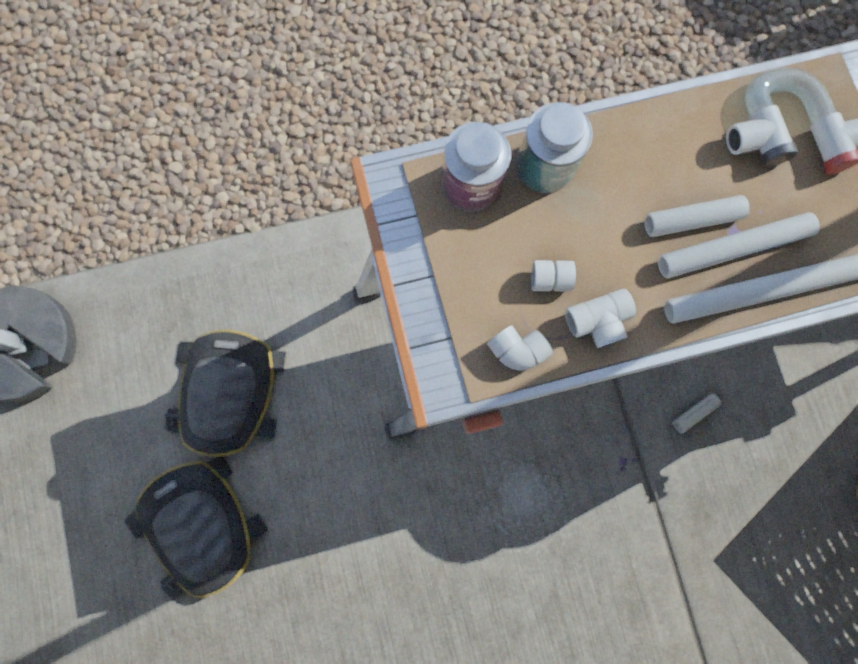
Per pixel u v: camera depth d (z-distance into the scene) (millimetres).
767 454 1223
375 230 762
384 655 1143
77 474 1195
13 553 1166
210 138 1327
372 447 1213
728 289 727
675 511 1200
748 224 768
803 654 1155
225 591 1159
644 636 1156
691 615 1169
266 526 1182
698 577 1178
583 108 798
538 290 731
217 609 1153
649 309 745
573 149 696
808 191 777
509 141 784
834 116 761
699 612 1166
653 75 1375
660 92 804
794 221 743
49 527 1175
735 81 804
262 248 1286
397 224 766
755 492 1209
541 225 763
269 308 1262
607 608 1165
